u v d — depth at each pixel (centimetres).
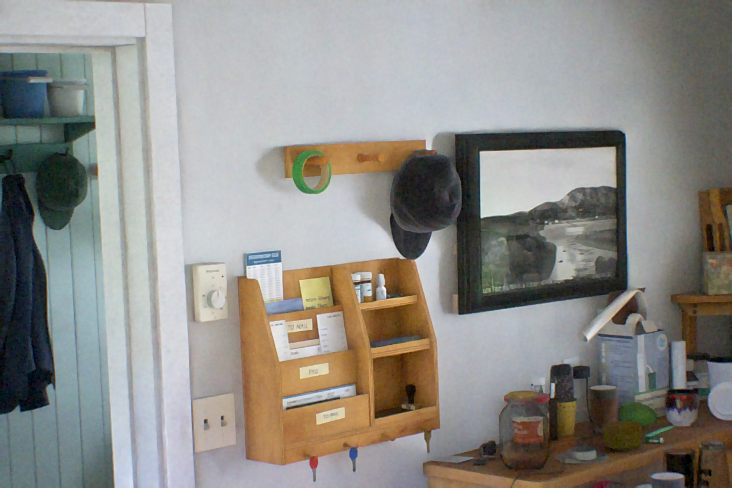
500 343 400.9
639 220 441.0
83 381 551.5
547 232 405.3
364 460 368.2
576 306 422.2
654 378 425.9
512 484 359.6
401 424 359.6
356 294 354.5
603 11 427.3
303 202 352.9
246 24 340.1
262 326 335.3
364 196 366.1
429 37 380.0
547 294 403.7
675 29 450.8
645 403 423.5
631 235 438.6
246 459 343.1
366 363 352.4
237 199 339.6
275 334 341.8
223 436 337.7
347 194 362.3
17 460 533.7
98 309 555.2
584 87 422.3
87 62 549.5
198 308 330.7
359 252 365.4
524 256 399.2
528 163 399.1
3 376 521.2
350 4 361.5
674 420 412.4
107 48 324.2
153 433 326.6
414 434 362.7
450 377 388.2
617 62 432.2
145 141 322.3
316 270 355.3
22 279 515.4
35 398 526.3
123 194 327.5
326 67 356.8
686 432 405.1
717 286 446.7
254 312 336.8
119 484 336.9
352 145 360.5
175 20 326.8
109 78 325.7
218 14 334.7
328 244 358.5
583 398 425.3
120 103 325.7
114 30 314.4
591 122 424.8
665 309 450.7
